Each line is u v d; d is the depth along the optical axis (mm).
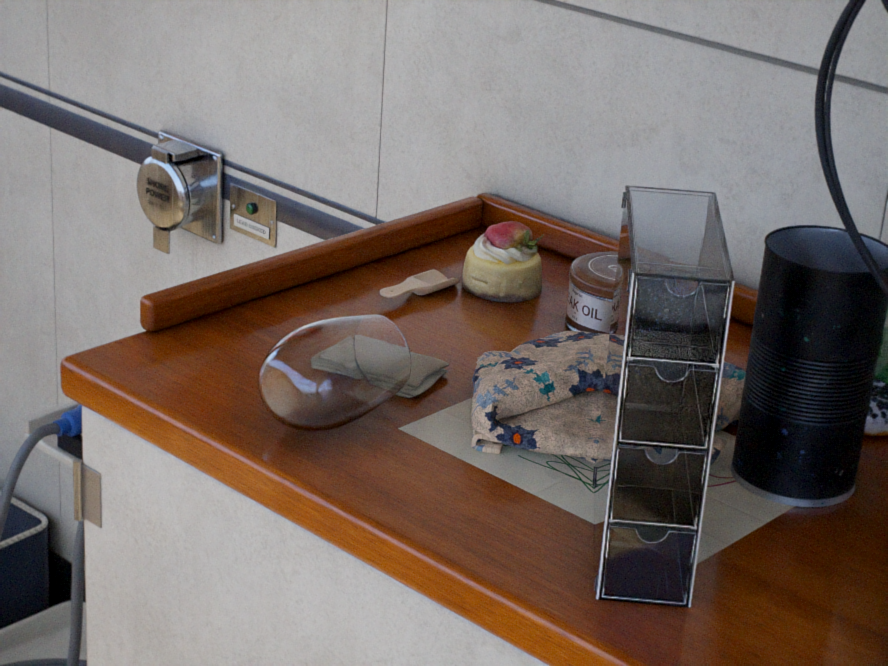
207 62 2228
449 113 1966
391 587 1363
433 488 1399
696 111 1739
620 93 1797
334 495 1379
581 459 1460
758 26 1659
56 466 2721
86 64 2403
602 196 1848
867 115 1612
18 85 2527
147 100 2332
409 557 1321
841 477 1408
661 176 1789
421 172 2020
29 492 2795
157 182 2264
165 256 2393
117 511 1599
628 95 1791
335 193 2128
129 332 2496
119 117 2383
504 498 1392
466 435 1486
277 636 1481
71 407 2465
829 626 1252
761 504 1408
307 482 1396
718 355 1181
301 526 1404
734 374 1536
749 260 1741
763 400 1395
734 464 1445
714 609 1263
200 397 1521
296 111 2138
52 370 2658
